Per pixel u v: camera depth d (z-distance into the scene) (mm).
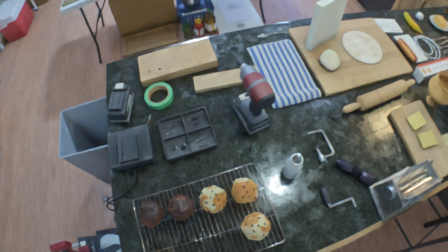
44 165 1798
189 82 991
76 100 2111
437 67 933
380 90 878
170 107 938
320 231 699
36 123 2009
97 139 1676
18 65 2442
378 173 774
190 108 932
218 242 701
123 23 2343
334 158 813
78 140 1489
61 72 2304
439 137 797
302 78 972
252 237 637
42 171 1771
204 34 2428
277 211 740
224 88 970
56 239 1496
